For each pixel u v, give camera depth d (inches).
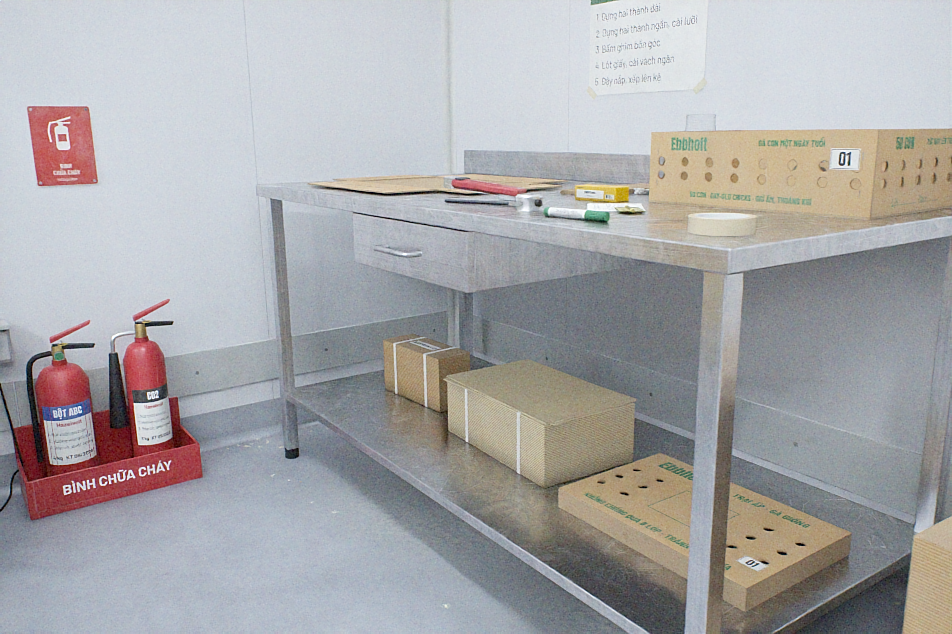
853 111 66.99
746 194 57.41
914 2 61.82
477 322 117.34
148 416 91.76
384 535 80.64
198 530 82.20
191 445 93.29
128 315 95.30
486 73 107.47
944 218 51.76
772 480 71.87
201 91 95.47
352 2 104.26
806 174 53.53
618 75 87.97
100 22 88.06
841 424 72.00
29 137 86.16
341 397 95.84
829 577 56.40
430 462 76.80
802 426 75.01
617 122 89.16
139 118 92.09
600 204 62.42
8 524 84.04
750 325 78.50
